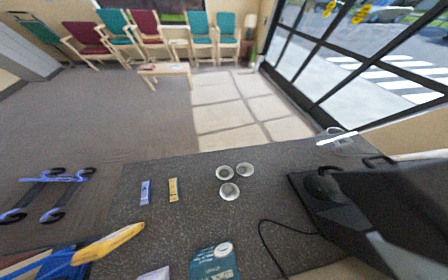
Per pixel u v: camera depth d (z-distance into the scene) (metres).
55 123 1.689
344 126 1.528
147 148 1.487
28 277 0.775
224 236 0.358
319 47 1.562
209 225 0.373
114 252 0.328
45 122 1.694
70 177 1.141
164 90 2.312
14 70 2.080
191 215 0.387
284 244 0.351
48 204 1.083
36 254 0.885
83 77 2.509
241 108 2.050
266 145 0.573
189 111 1.952
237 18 2.543
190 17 2.317
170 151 1.472
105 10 2.057
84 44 2.425
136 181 0.448
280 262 0.328
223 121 1.835
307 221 0.389
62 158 1.364
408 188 0.164
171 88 2.365
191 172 0.477
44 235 0.952
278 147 0.568
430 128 0.862
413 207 0.166
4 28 1.922
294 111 2.050
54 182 1.201
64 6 2.003
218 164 0.502
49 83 2.321
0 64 1.964
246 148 0.558
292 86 2.171
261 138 1.652
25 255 0.790
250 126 1.789
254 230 0.369
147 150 1.469
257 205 0.412
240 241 0.352
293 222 0.386
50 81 2.367
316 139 0.607
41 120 1.714
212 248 0.329
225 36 2.832
